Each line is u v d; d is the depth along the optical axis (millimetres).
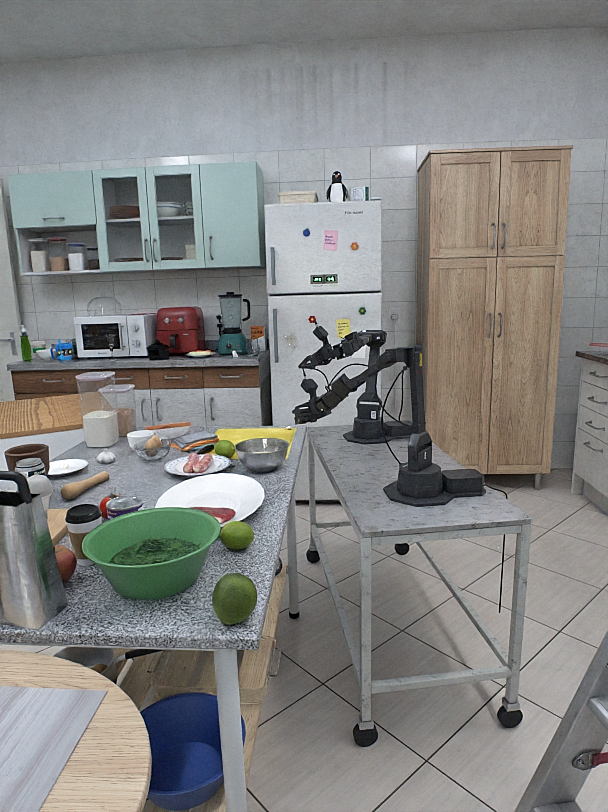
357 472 1828
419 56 3312
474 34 3264
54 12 2884
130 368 3294
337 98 3396
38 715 672
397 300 3635
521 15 3066
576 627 2021
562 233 3027
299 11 2978
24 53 3356
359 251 2914
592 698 973
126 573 857
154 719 1251
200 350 3411
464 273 3118
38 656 789
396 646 1952
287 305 3001
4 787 569
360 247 2909
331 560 2600
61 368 3293
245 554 1048
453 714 1625
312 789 1388
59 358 3379
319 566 2546
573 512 3056
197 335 3442
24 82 3498
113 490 1416
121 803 552
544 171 2972
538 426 3278
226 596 799
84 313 3800
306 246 2927
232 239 3313
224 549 1071
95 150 3561
